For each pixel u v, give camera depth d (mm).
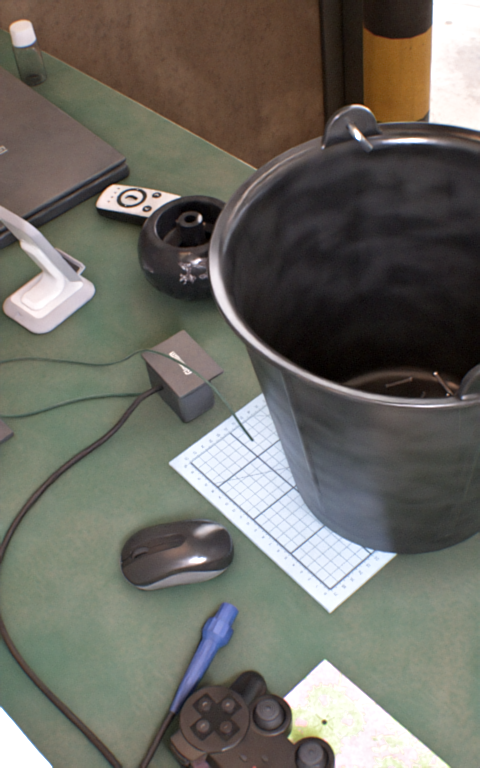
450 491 776
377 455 734
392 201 882
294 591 868
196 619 860
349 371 995
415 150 848
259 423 990
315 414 726
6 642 856
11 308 1123
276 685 813
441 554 877
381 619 842
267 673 821
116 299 1129
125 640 853
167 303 1117
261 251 837
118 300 1128
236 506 929
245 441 977
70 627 866
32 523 942
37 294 1118
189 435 993
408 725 778
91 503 951
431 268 920
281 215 845
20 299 1122
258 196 815
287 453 857
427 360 989
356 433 717
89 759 786
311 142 841
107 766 780
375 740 769
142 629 859
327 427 732
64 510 949
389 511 808
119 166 1259
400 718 783
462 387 642
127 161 1297
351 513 837
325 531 902
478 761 752
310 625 846
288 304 896
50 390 1050
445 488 769
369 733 774
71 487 966
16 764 281
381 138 845
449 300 934
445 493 777
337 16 2381
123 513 940
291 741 776
